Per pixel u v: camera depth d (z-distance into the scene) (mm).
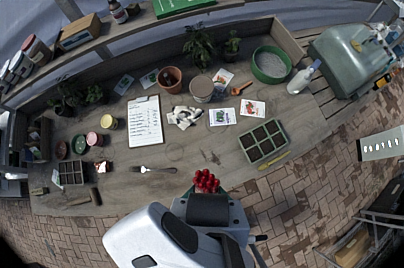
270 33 836
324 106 697
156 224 68
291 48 706
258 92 693
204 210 123
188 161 576
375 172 1076
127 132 631
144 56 713
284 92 688
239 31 777
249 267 63
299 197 1128
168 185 535
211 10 490
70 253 786
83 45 439
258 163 561
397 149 683
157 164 572
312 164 1252
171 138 618
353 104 688
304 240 912
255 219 1081
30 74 409
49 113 677
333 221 944
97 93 618
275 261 848
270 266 827
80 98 623
